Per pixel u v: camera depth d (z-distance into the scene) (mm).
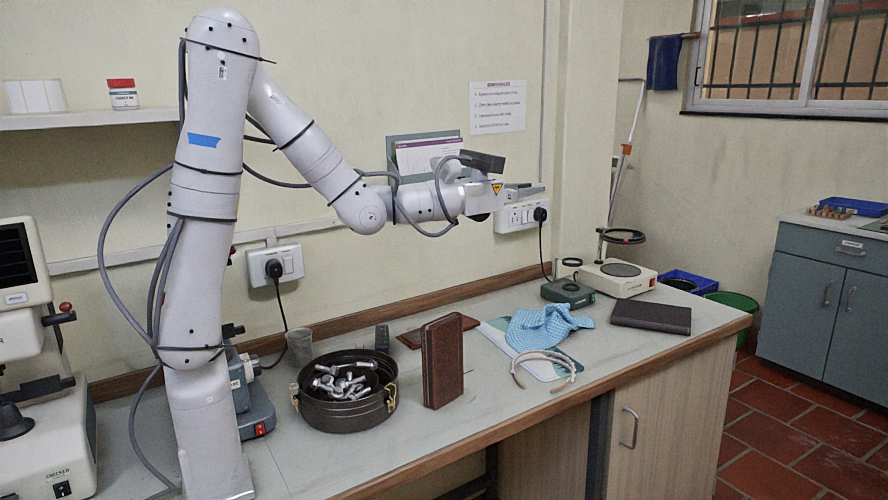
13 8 940
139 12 1037
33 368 932
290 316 1362
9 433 852
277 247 1272
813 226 2332
